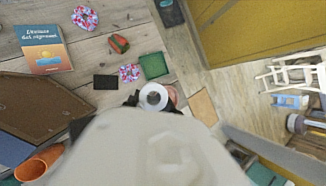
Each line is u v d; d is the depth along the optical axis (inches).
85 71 16.26
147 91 4.97
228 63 47.48
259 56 35.75
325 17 22.08
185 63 56.86
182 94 23.01
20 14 13.48
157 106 5.15
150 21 19.96
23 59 13.70
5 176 13.39
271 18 29.02
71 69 14.94
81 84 16.11
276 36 29.83
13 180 13.00
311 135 99.78
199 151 2.21
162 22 51.22
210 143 2.60
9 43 13.19
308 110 119.14
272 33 30.26
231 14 37.09
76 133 2.48
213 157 2.17
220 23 41.98
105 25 17.09
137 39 19.07
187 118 3.42
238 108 74.64
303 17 24.44
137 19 18.96
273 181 43.82
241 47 39.39
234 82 72.24
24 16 13.62
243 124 77.30
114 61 17.75
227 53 45.54
